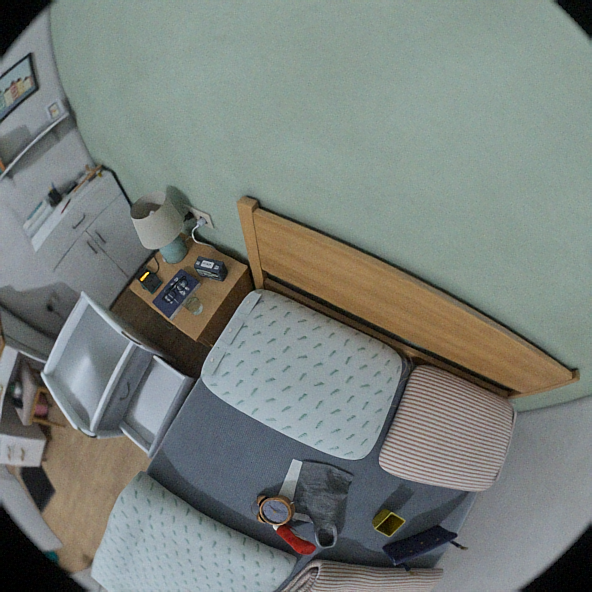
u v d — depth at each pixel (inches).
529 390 23.46
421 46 6.93
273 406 24.03
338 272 25.60
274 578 11.79
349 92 11.55
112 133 25.29
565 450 14.20
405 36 6.83
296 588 10.94
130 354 30.87
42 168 23.86
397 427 24.71
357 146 14.72
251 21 8.60
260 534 18.37
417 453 21.57
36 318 33.58
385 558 15.44
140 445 29.08
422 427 23.22
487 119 8.28
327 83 11.57
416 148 12.61
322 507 19.88
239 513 20.02
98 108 20.68
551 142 6.17
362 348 28.32
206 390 29.00
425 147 12.20
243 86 13.77
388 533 16.87
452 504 19.82
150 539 12.06
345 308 31.62
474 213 13.70
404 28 6.40
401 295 23.21
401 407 26.60
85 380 26.06
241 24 8.90
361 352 27.92
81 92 17.73
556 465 14.04
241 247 35.99
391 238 20.25
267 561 13.72
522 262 13.62
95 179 34.69
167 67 13.24
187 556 12.00
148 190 35.81
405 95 10.06
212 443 25.19
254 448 25.54
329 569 12.98
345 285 27.01
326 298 31.94
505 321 19.47
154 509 15.11
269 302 31.38
